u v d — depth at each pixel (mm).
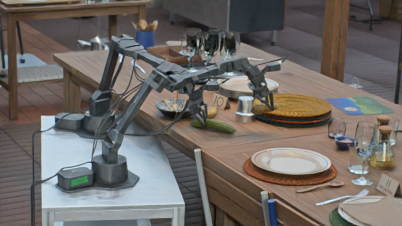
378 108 3985
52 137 3870
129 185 3354
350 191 3043
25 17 6019
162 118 3743
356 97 4142
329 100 4079
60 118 3934
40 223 4574
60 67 6597
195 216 4729
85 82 4563
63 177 3291
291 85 4308
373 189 3068
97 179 3360
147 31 4773
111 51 3792
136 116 4066
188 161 5511
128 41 3767
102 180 3358
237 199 3148
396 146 3506
